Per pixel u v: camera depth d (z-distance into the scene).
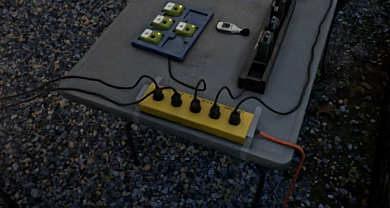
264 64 1.174
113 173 1.826
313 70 1.232
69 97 1.196
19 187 1.795
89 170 1.839
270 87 1.186
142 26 1.384
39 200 1.746
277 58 1.269
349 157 1.878
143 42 1.295
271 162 1.022
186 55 1.283
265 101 1.150
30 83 2.206
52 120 2.034
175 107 1.092
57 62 2.328
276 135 1.069
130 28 1.377
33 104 2.115
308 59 1.265
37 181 1.809
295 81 1.201
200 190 1.764
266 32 1.126
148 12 1.437
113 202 1.735
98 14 2.622
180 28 1.323
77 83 1.205
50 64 2.303
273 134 1.072
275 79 1.208
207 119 1.063
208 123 1.054
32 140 1.960
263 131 1.079
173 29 1.338
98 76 1.224
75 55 2.363
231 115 1.032
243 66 1.247
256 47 1.232
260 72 1.198
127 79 1.214
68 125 2.022
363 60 2.303
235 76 1.218
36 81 2.220
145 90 1.138
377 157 1.676
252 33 1.353
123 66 1.252
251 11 1.434
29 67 2.297
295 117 1.111
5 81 2.229
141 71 1.237
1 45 2.427
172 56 1.258
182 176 1.818
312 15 1.414
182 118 1.070
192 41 1.296
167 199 1.738
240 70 1.235
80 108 2.094
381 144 1.697
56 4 2.694
